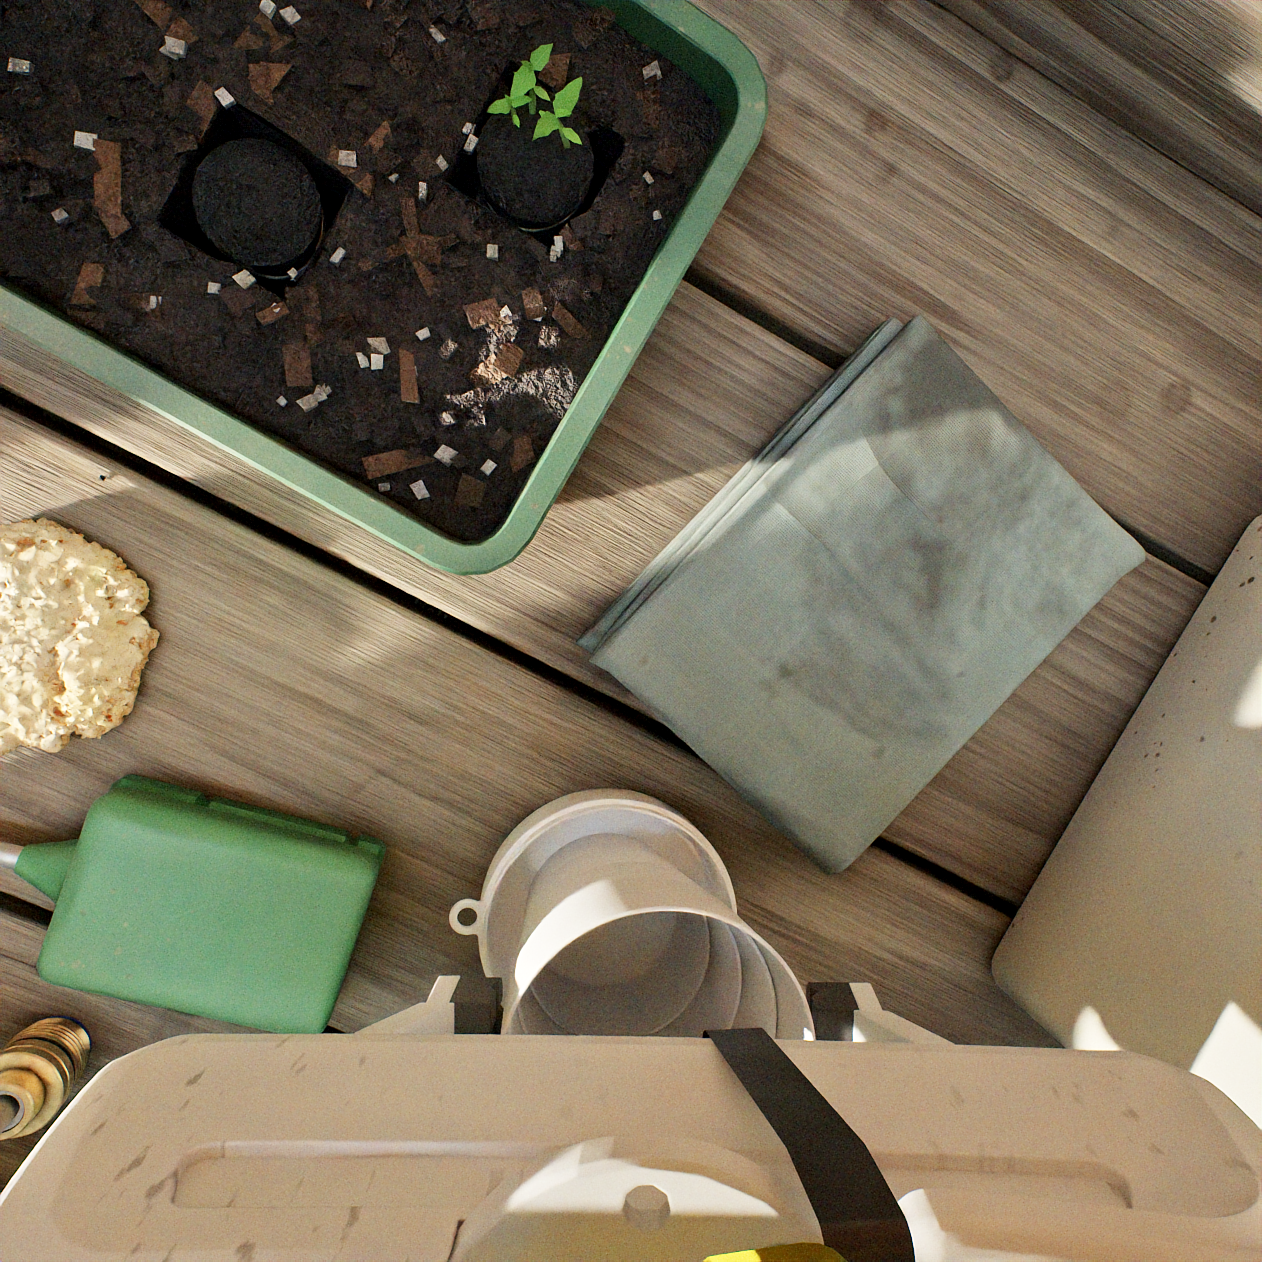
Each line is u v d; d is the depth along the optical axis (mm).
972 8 329
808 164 335
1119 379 355
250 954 299
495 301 276
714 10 327
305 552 340
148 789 311
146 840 293
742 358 337
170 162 264
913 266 342
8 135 259
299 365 272
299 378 272
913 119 339
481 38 276
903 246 341
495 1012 254
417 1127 183
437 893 336
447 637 331
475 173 306
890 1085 196
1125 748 354
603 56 279
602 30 279
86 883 292
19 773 316
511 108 265
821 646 321
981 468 324
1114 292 353
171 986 297
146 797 301
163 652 319
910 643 325
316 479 268
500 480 283
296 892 300
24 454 309
